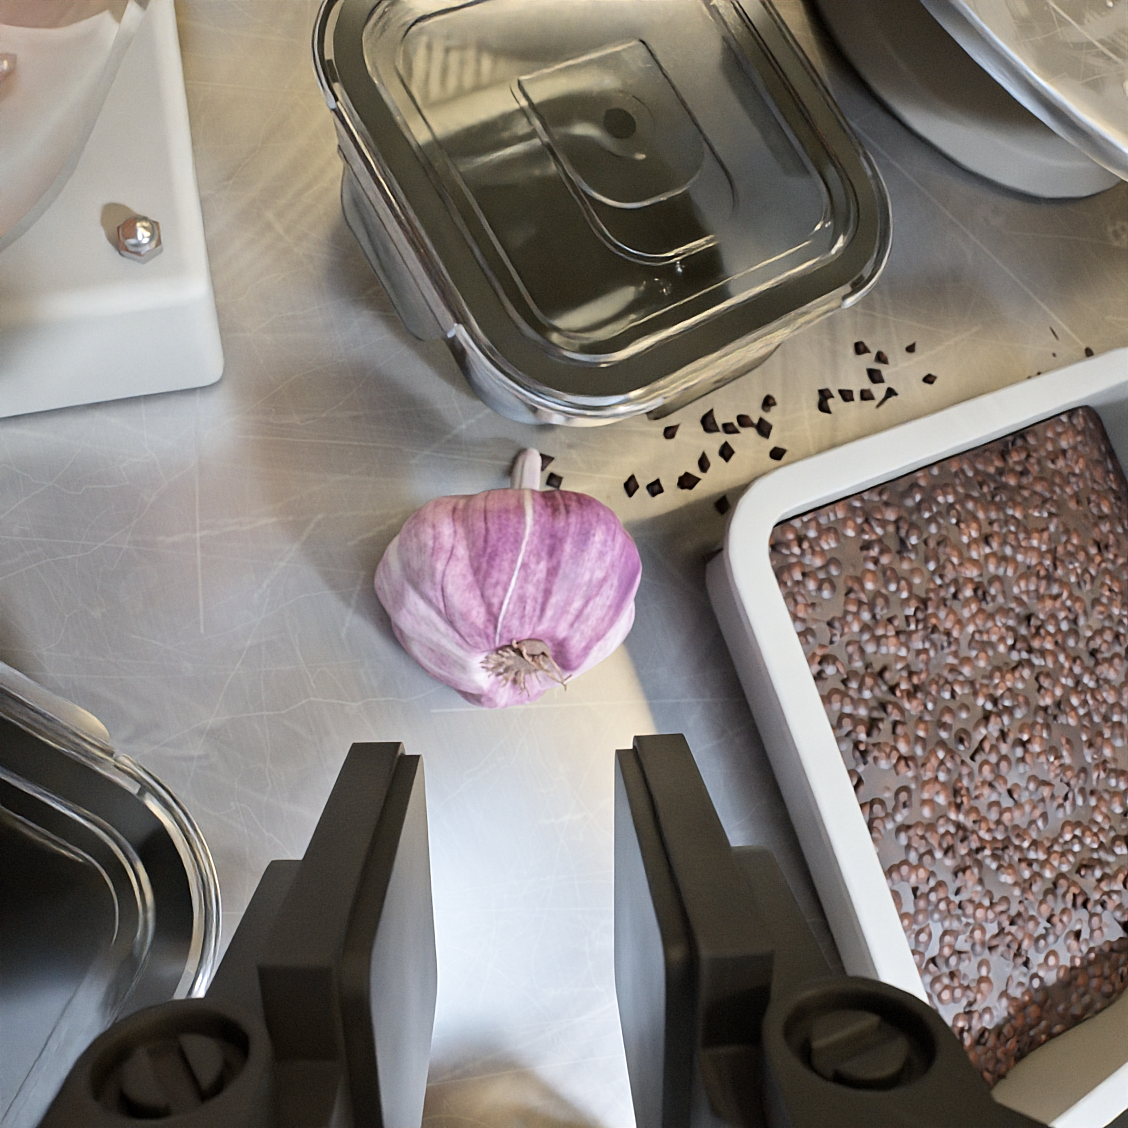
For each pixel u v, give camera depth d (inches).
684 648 9.76
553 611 7.45
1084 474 10.77
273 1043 2.30
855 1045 2.15
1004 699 9.83
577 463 9.78
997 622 10.01
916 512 9.87
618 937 3.76
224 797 8.19
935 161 12.15
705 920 2.45
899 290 11.51
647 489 9.96
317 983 2.27
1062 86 8.52
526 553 7.30
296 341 9.15
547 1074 8.55
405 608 7.67
